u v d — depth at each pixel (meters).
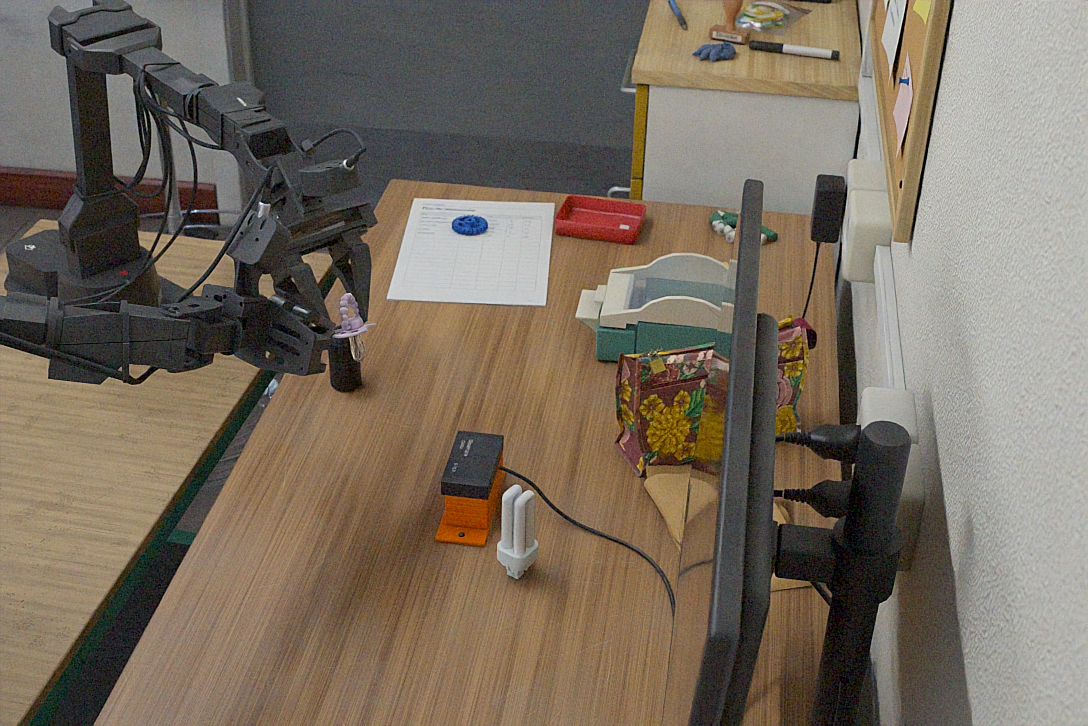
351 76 3.513
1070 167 0.796
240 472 1.595
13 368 1.817
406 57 3.464
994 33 1.079
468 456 1.523
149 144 1.656
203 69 3.444
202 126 1.522
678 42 2.232
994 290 0.983
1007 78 1.009
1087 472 0.699
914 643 1.170
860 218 1.612
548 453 1.635
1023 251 0.901
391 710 1.304
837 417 1.705
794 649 1.379
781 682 1.342
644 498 1.570
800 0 2.405
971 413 1.024
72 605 1.456
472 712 1.304
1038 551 0.782
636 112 2.181
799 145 2.167
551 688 1.331
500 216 2.117
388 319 1.872
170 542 2.239
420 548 1.493
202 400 1.766
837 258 2.258
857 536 1.005
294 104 3.577
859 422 1.326
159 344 1.243
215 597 1.425
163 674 1.335
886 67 1.726
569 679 1.341
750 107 2.147
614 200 2.171
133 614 2.102
